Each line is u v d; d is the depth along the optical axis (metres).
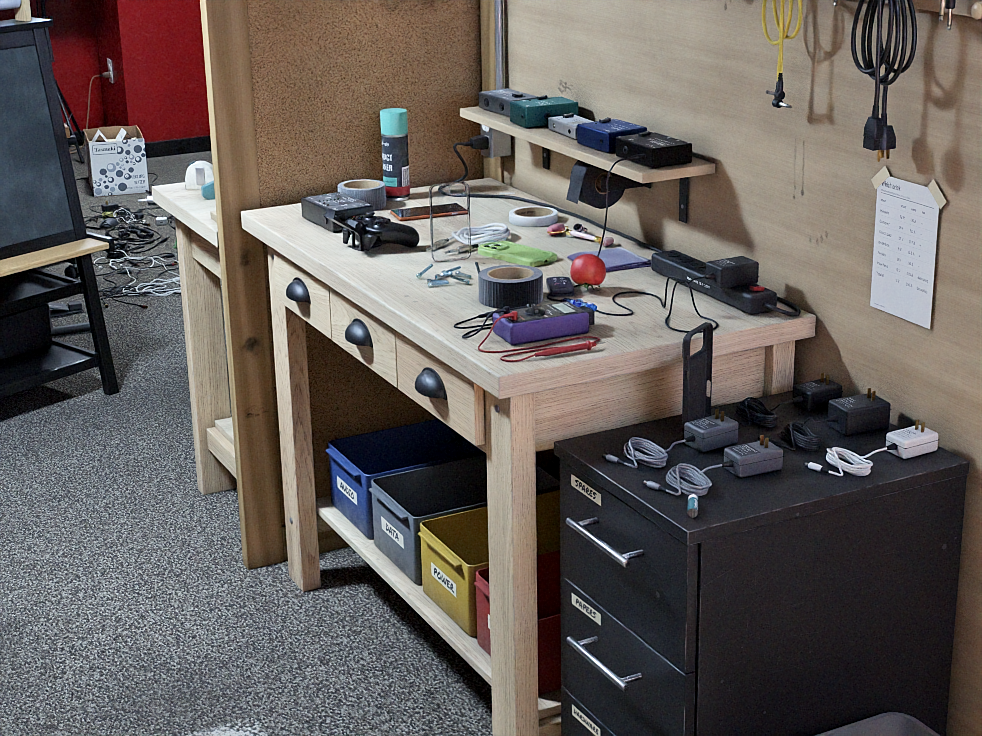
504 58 3.634
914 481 2.434
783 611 2.395
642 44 3.122
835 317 2.734
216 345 4.135
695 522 2.291
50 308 5.686
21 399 4.936
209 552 3.924
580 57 3.338
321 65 3.562
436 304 2.869
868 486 2.396
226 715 3.235
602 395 2.691
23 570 3.854
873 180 2.583
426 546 3.214
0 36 4.635
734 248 2.963
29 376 4.769
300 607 3.652
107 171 7.337
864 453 2.511
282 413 3.633
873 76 2.448
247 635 3.537
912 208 2.513
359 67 3.603
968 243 2.423
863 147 2.464
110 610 3.658
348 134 3.637
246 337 3.658
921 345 2.553
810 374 2.822
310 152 3.608
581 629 2.618
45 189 4.764
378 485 3.448
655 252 3.154
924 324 2.533
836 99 2.637
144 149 7.355
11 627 3.593
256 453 3.752
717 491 2.388
